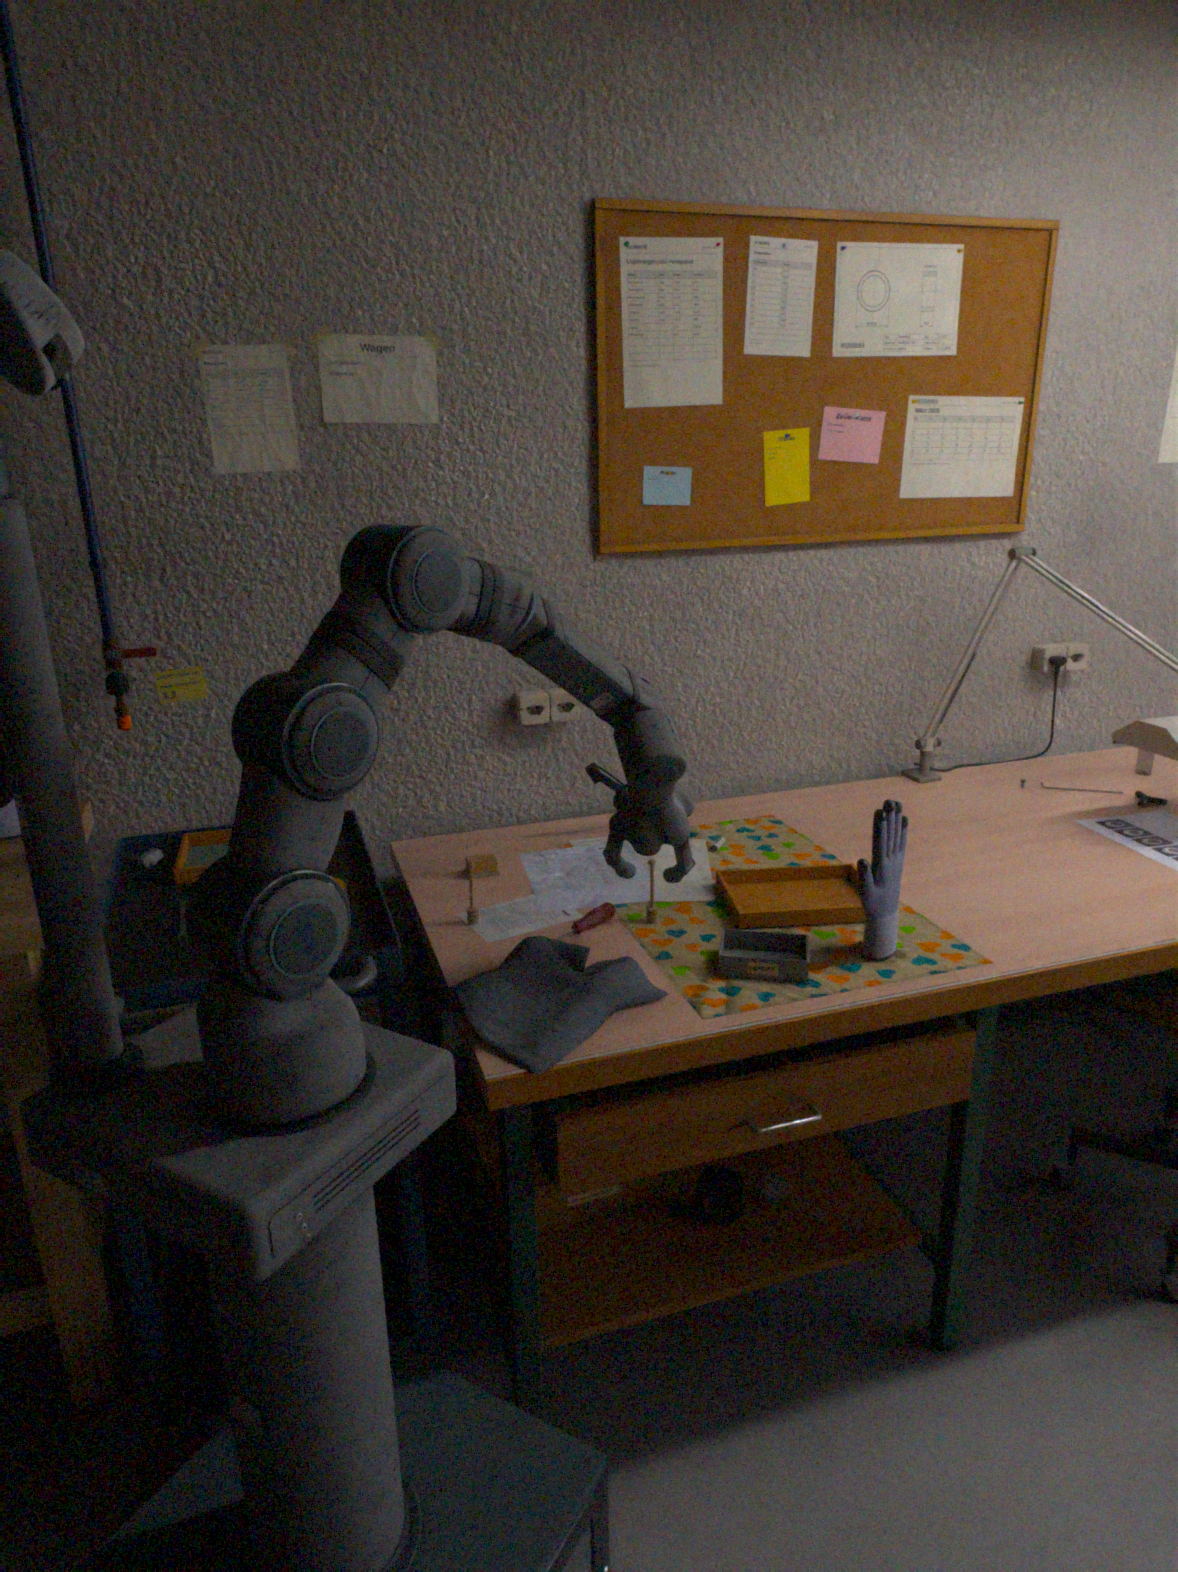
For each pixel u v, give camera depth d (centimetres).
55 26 158.6
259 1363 101.7
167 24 162.8
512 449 198.1
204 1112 98.5
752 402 209.1
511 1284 145.5
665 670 221.7
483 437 195.7
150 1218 93.6
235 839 94.1
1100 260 225.6
